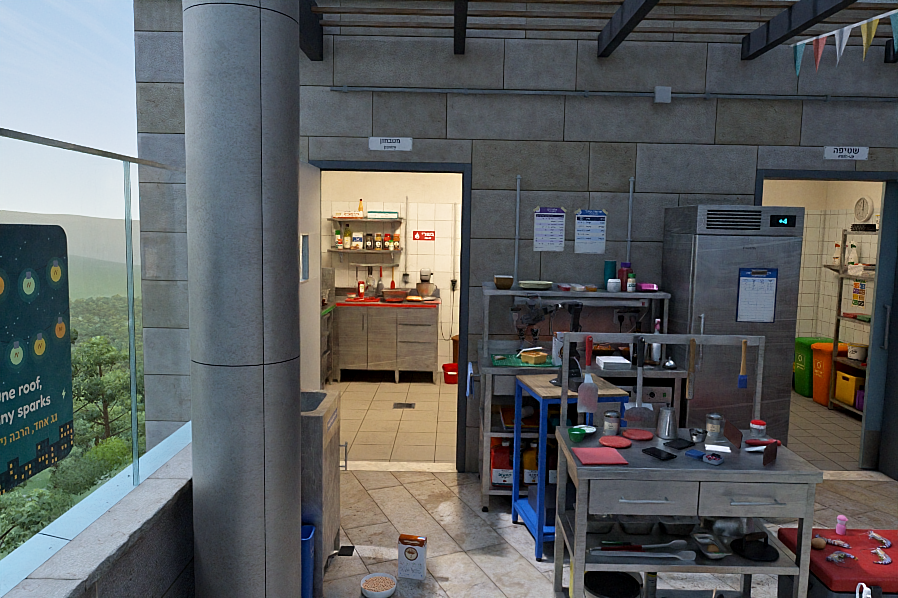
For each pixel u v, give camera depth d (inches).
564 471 112.38
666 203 174.40
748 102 171.67
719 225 149.42
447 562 132.96
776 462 97.41
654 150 172.98
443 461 190.32
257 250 89.46
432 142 172.86
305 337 158.91
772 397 153.35
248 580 93.59
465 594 121.48
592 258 175.92
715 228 149.38
